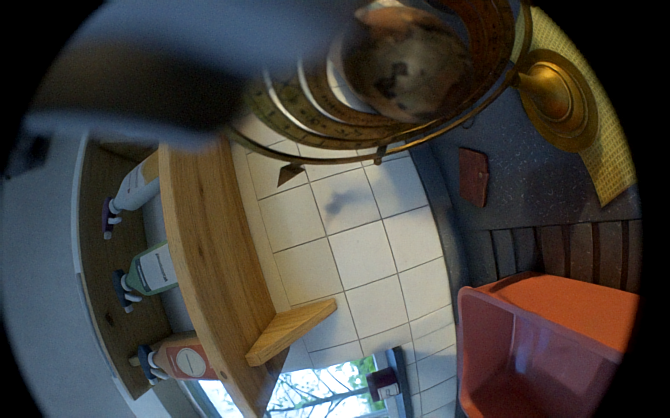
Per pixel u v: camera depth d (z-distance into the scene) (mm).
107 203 271
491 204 290
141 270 255
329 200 455
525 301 145
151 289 263
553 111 64
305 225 459
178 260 213
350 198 452
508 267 276
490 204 293
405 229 447
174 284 264
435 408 442
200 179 292
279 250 463
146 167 249
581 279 97
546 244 171
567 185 106
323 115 106
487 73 68
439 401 441
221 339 227
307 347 461
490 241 320
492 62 56
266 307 418
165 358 253
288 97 85
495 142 222
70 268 505
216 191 343
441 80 53
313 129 118
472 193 328
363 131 132
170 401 566
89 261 259
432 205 432
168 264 252
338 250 455
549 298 120
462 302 263
